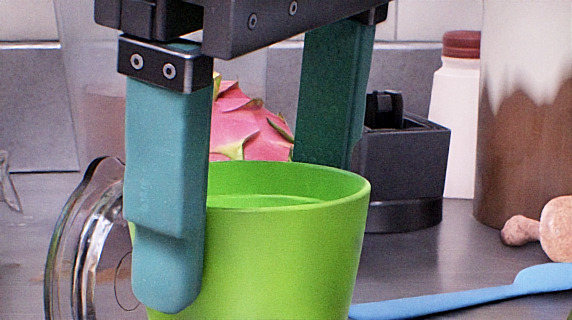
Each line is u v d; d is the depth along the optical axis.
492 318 0.539
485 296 0.558
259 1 0.307
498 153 0.692
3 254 0.631
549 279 0.574
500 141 0.689
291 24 0.326
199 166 0.332
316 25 0.339
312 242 0.361
